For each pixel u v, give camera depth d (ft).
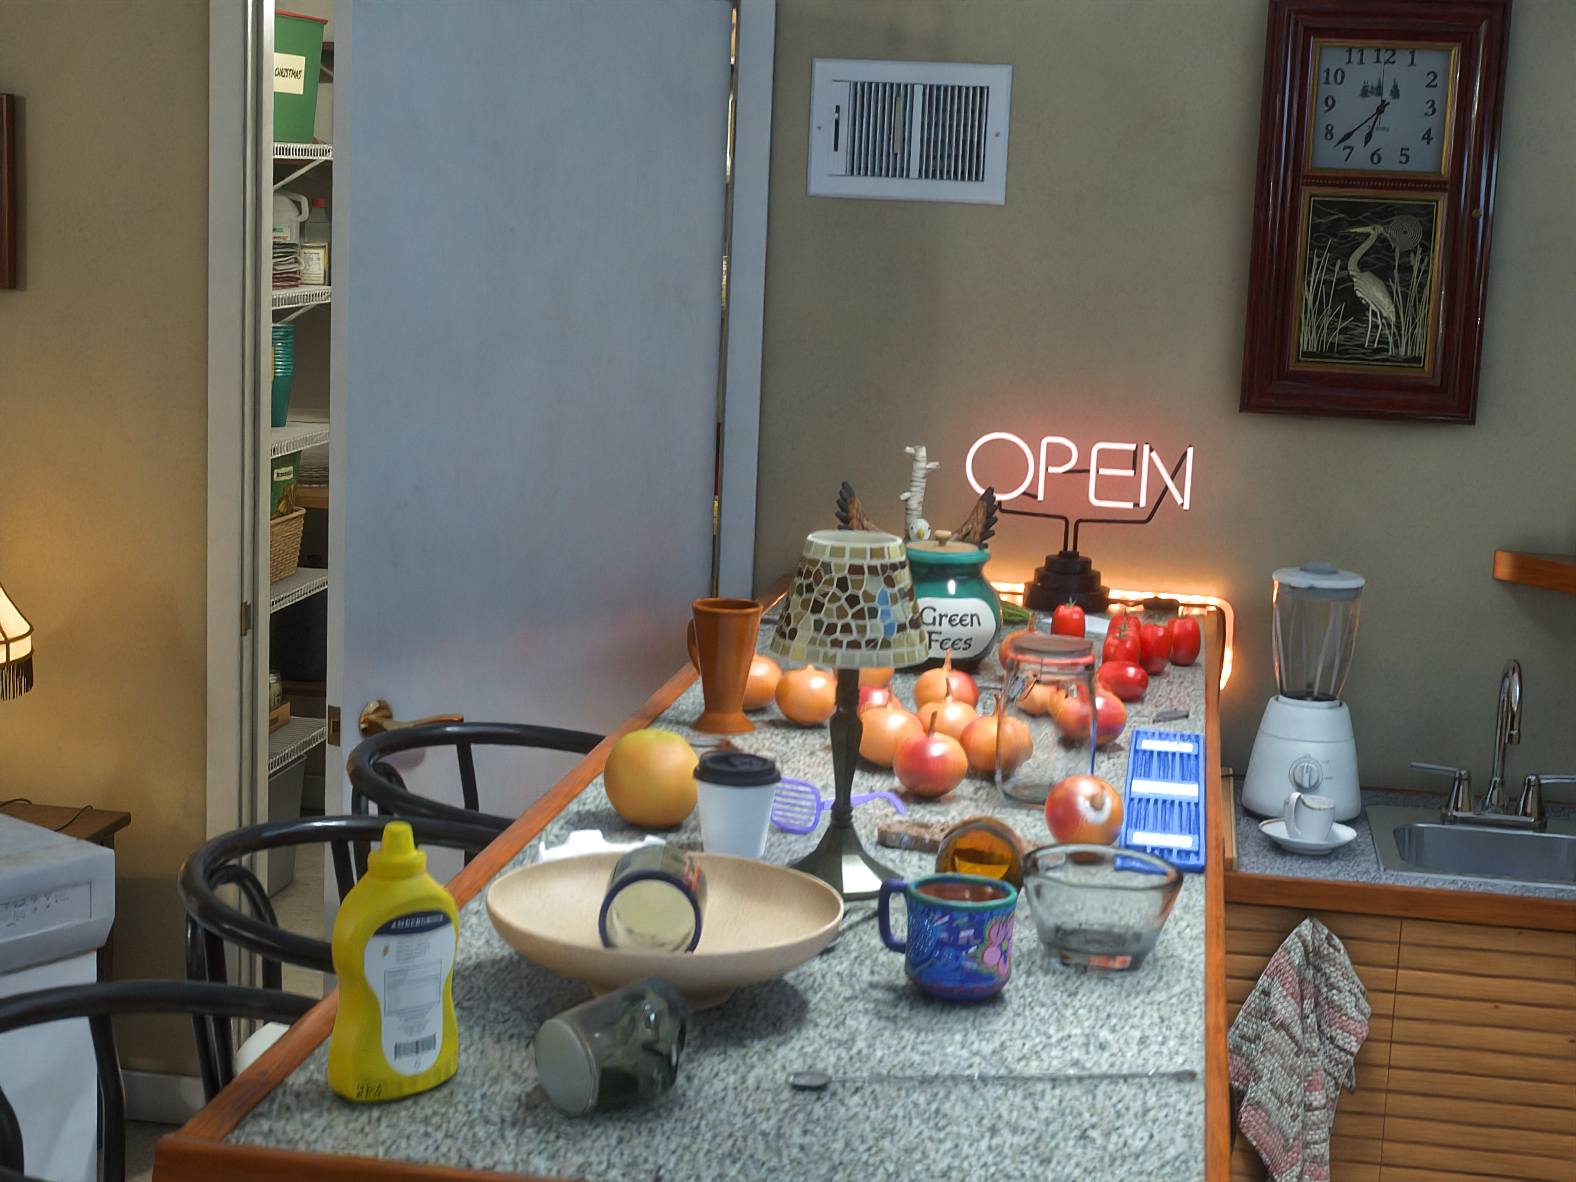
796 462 13.289
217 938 7.935
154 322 13.756
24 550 14.095
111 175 13.665
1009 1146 5.641
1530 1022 11.203
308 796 21.479
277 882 18.992
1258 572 12.980
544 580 12.387
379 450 11.380
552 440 12.297
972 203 12.921
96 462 13.941
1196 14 12.594
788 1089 5.932
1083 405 12.993
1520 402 12.630
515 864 7.721
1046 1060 6.202
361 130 11.035
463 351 11.724
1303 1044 11.185
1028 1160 5.565
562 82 12.014
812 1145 5.598
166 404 13.820
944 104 13.182
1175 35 12.626
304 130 18.271
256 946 7.727
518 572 12.229
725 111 13.018
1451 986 11.236
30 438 13.983
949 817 8.509
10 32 13.632
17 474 14.030
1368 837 12.041
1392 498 12.809
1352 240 12.485
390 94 11.143
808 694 9.676
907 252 13.019
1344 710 12.211
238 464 13.760
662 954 6.105
